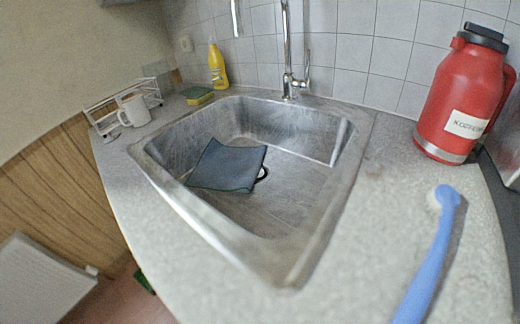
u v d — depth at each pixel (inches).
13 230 14.30
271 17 18.02
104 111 26.66
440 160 10.04
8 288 10.41
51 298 18.21
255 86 26.43
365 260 6.46
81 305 26.34
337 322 4.80
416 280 4.75
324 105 18.70
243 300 5.83
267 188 19.01
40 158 18.27
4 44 8.26
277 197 17.93
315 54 18.13
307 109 18.54
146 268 6.82
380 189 9.31
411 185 9.14
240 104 24.44
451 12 7.83
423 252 6.04
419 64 12.17
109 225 33.03
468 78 6.44
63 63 17.47
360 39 14.29
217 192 19.17
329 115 17.32
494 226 5.58
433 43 10.31
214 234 8.12
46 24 12.53
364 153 11.95
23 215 16.16
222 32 23.38
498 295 3.21
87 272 27.56
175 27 28.31
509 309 2.51
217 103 23.18
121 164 13.96
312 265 6.59
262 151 23.24
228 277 6.60
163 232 8.44
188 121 20.37
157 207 9.82
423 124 10.82
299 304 5.54
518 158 4.84
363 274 6.02
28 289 14.10
